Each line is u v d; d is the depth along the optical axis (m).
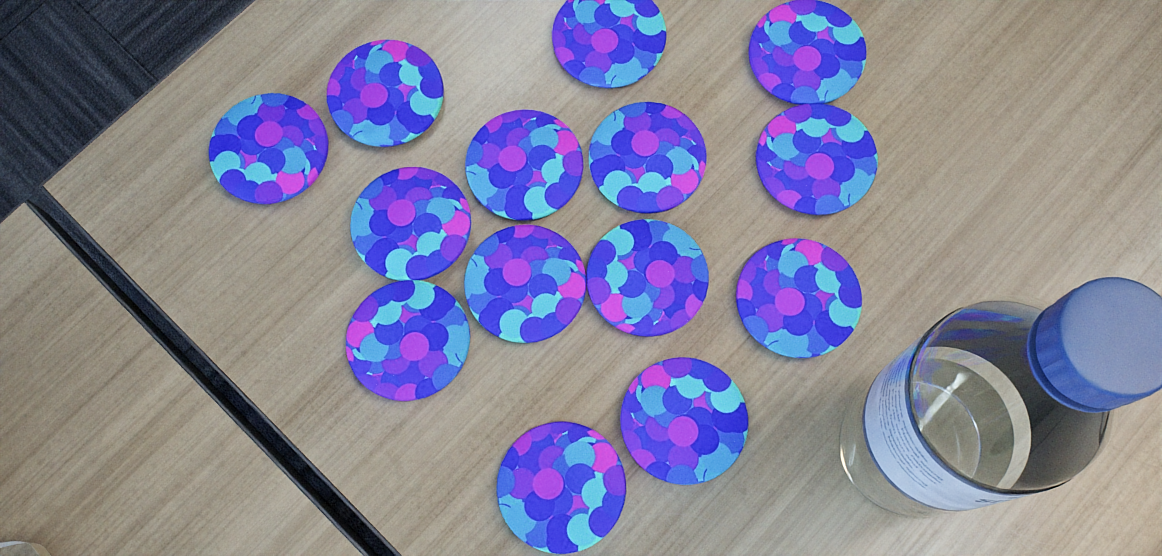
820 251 0.508
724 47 0.548
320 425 0.498
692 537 0.480
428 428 0.496
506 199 0.519
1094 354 0.280
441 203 0.519
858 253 0.516
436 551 0.481
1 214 1.328
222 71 0.551
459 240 0.514
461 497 0.487
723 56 0.547
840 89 0.532
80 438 0.499
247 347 0.509
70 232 1.319
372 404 0.500
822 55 0.536
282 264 0.521
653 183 0.520
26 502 0.491
